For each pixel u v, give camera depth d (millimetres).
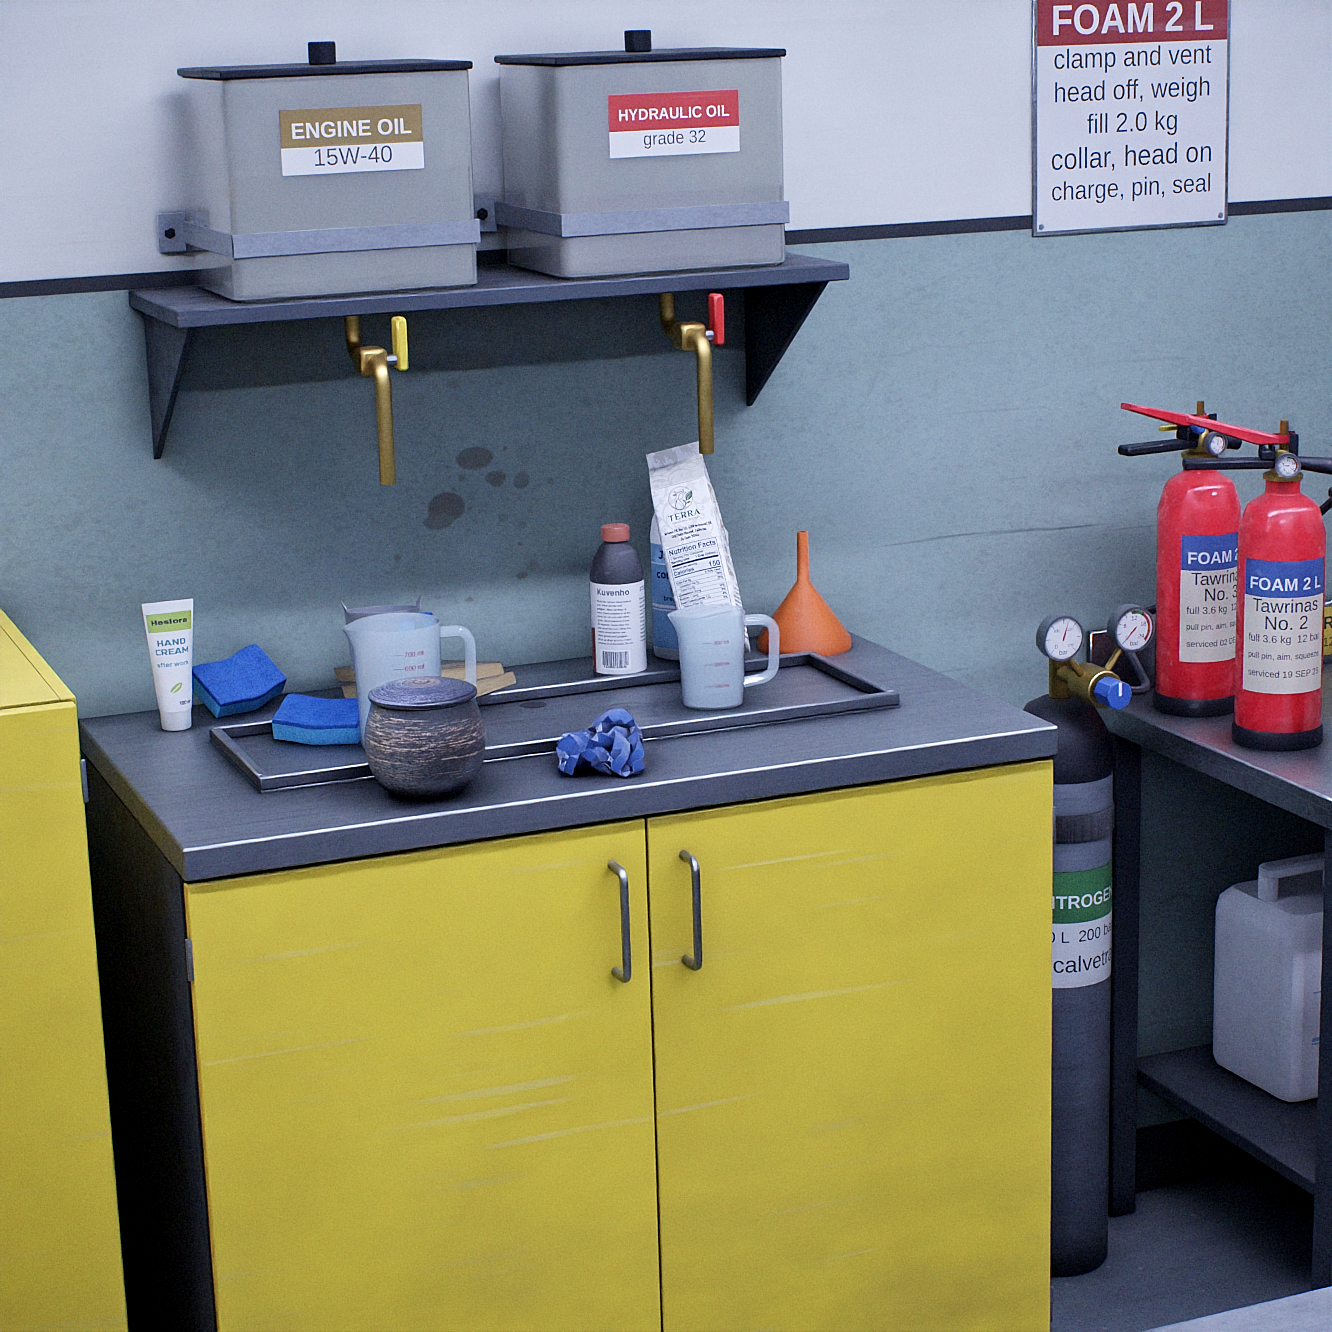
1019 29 3571
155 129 3180
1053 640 3515
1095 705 3540
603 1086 3013
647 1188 3060
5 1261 2847
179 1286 3080
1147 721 3678
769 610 3608
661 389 3485
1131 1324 3639
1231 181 3739
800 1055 3100
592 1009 2988
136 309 3214
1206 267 3751
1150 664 3834
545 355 3417
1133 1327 3630
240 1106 2856
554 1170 3012
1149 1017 3975
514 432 3423
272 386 3295
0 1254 2844
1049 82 3598
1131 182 3675
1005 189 3611
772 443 3559
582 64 3108
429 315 3350
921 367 3618
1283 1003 3747
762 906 3041
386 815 2863
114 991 3254
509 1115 2977
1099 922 3671
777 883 3042
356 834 2836
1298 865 3789
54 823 2771
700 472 3373
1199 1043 4019
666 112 3157
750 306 3486
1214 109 3700
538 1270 3030
